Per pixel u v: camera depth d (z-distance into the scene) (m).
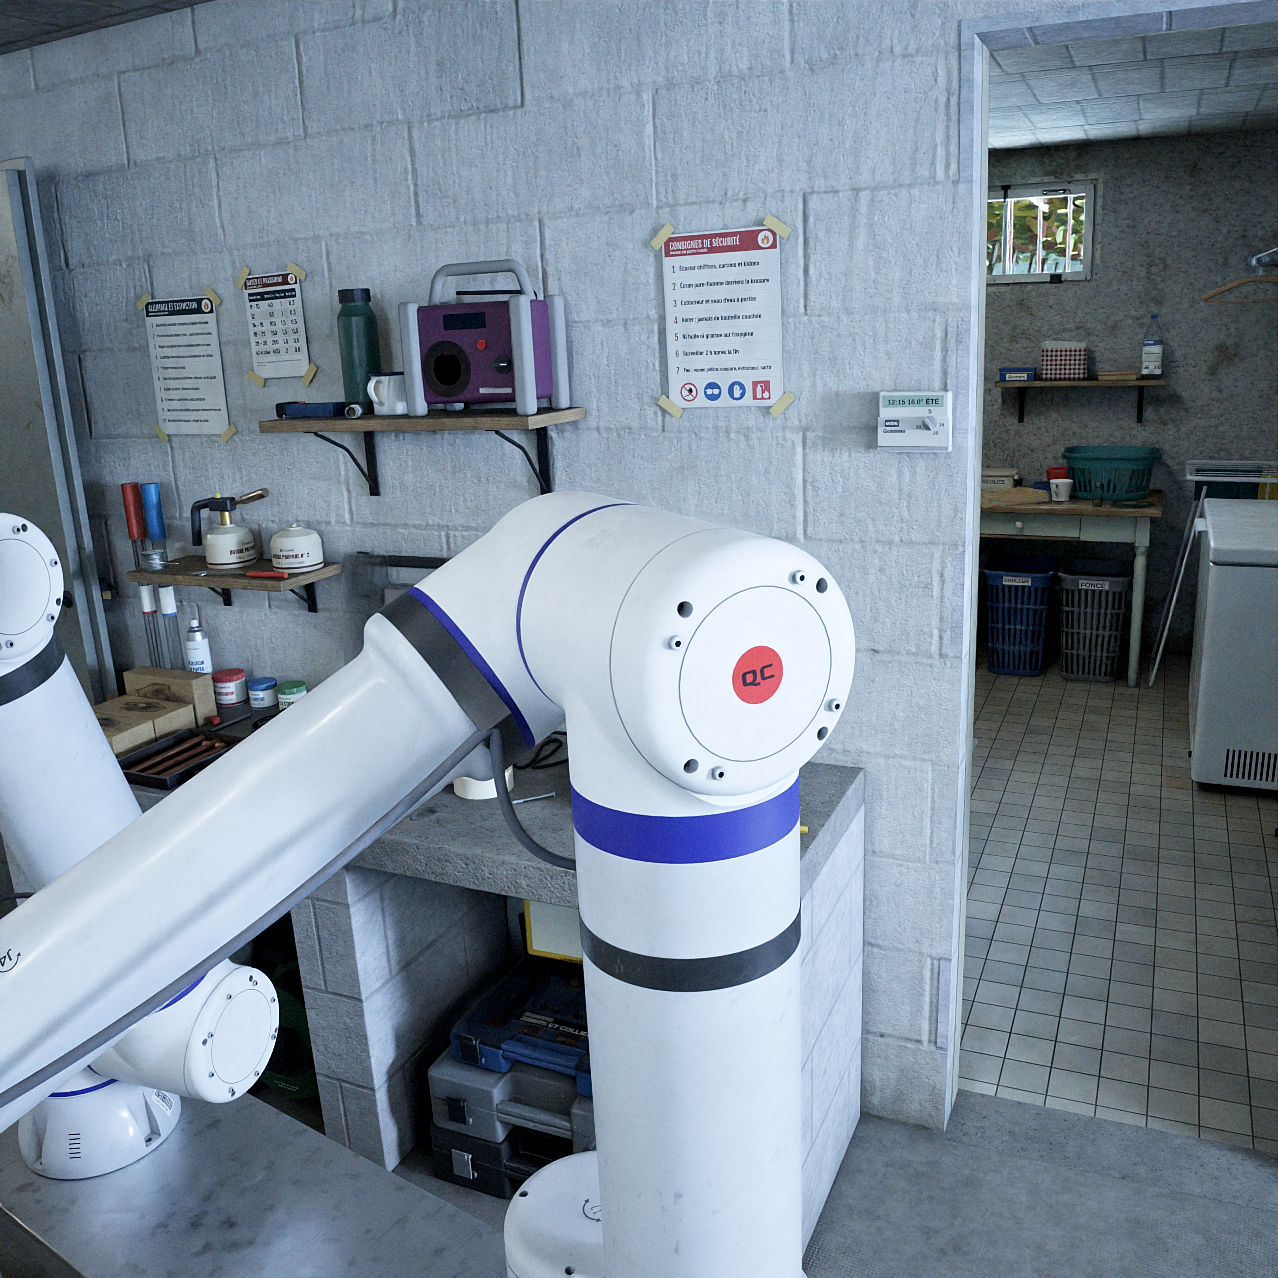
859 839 2.120
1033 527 4.869
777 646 0.561
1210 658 3.647
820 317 1.939
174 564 2.585
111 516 2.783
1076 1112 2.298
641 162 1.999
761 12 1.847
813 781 2.067
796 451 2.021
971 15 1.722
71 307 2.661
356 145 2.228
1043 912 3.083
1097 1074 2.410
